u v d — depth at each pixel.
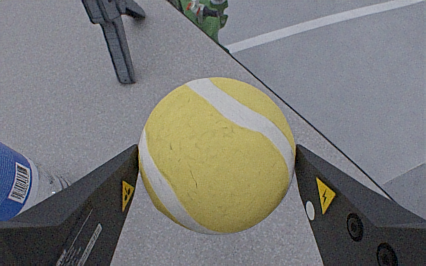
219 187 0.097
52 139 0.361
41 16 0.473
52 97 0.390
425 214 0.343
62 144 0.356
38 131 0.370
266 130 0.102
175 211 0.106
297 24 1.330
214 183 0.097
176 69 0.380
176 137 0.100
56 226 0.071
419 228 0.056
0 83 0.421
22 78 0.416
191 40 0.397
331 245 0.095
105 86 0.384
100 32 0.430
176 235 0.291
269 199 0.105
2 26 0.482
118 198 0.106
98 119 0.364
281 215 0.285
